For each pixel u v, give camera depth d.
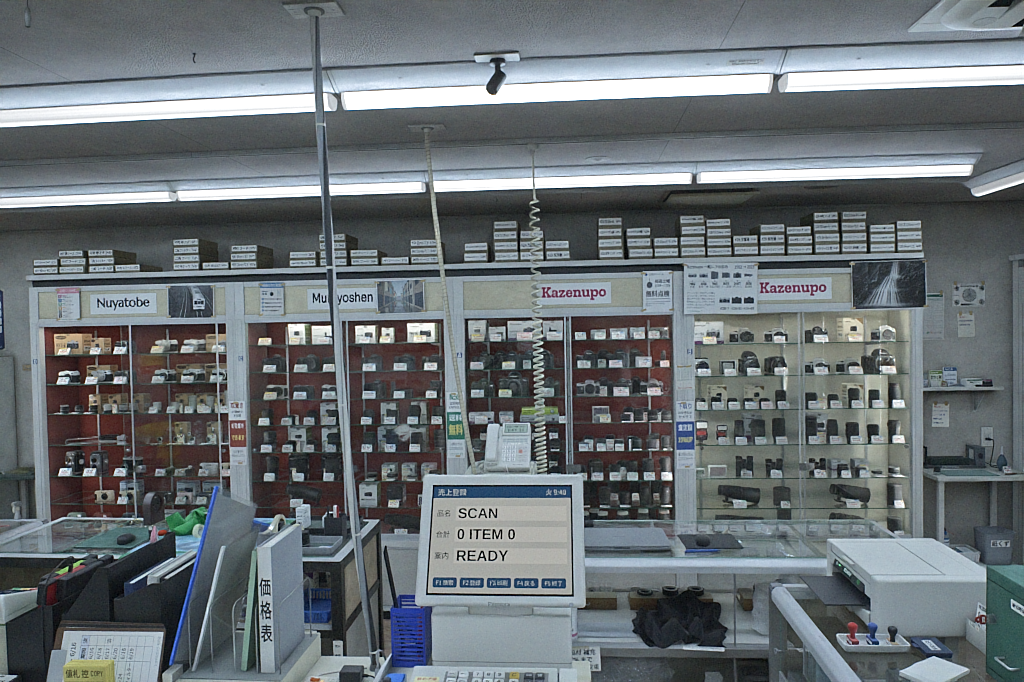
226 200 4.126
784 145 3.067
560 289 4.402
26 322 5.151
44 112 2.208
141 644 1.720
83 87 2.122
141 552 1.902
